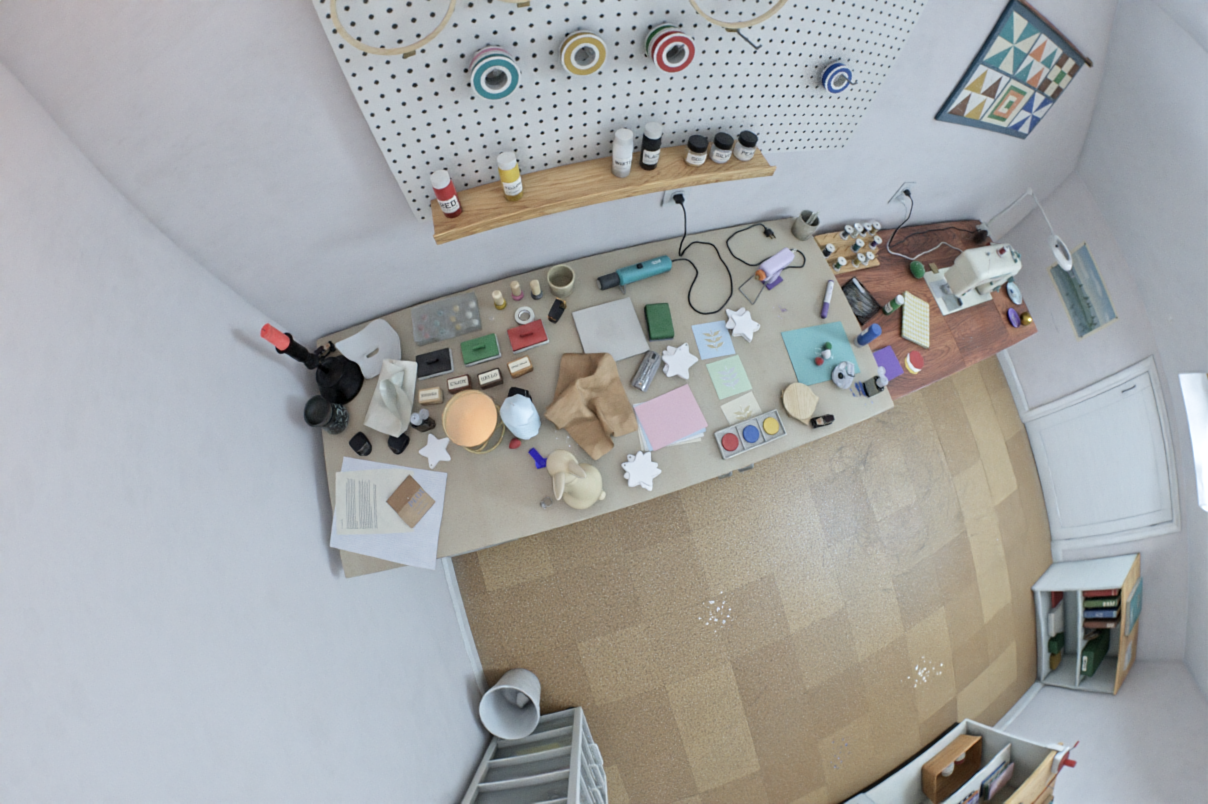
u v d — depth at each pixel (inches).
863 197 44.03
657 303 39.27
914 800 45.94
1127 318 37.84
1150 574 28.87
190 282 22.35
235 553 21.96
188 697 12.43
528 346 38.19
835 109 27.44
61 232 8.81
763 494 69.97
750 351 39.13
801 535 67.89
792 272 41.91
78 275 10.88
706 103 25.38
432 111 20.51
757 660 61.67
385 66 16.65
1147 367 33.66
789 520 68.66
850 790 52.26
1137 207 23.59
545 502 34.88
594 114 24.38
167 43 8.54
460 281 39.90
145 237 17.10
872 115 30.14
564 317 39.74
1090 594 43.09
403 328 39.23
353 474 35.01
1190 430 20.32
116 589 10.74
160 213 17.58
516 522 34.34
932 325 47.91
